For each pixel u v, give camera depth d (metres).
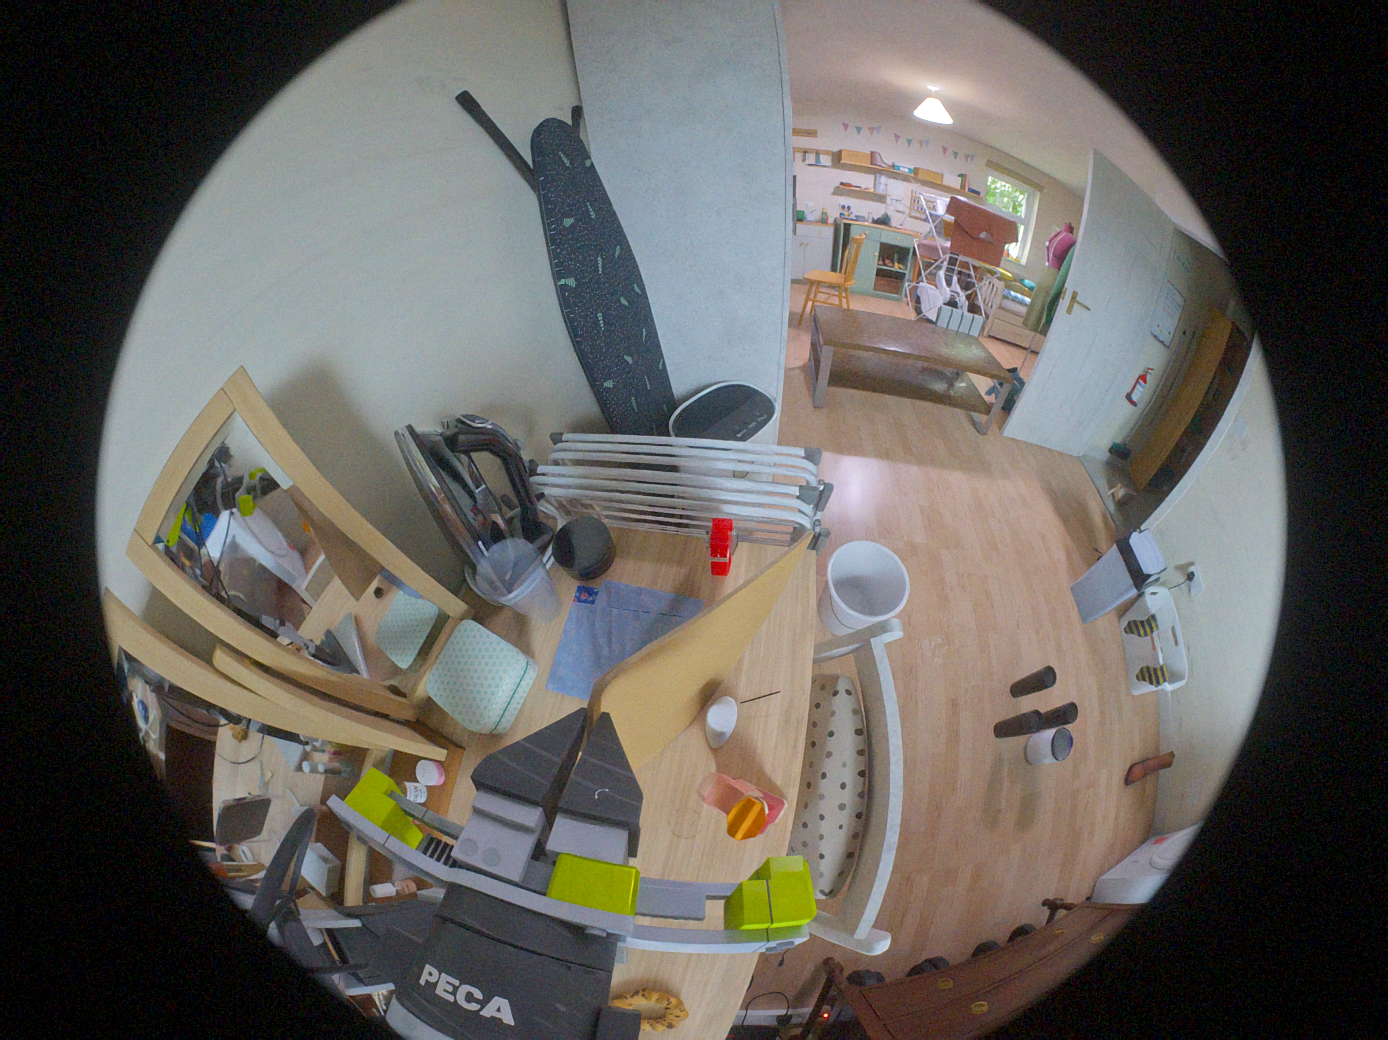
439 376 0.430
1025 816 0.548
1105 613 0.814
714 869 0.255
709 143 0.528
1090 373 1.070
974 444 1.648
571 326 0.596
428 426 0.430
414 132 0.175
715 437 0.959
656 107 0.450
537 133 0.344
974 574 1.179
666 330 1.014
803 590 0.455
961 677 0.948
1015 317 2.364
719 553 0.430
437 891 0.114
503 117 0.297
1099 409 1.181
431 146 0.219
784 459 0.553
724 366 1.085
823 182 2.584
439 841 0.070
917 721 0.894
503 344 0.556
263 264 0.099
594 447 0.618
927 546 1.292
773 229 0.697
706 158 0.564
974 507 1.382
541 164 0.387
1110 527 1.156
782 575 0.255
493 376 0.551
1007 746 0.744
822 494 0.529
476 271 0.434
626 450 0.607
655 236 0.766
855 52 0.598
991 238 1.260
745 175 0.588
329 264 0.187
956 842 0.593
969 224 1.252
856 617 0.935
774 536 1.403
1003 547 1.229
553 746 0.107
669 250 0.796
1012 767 0.689
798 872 0.065
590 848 0.069
